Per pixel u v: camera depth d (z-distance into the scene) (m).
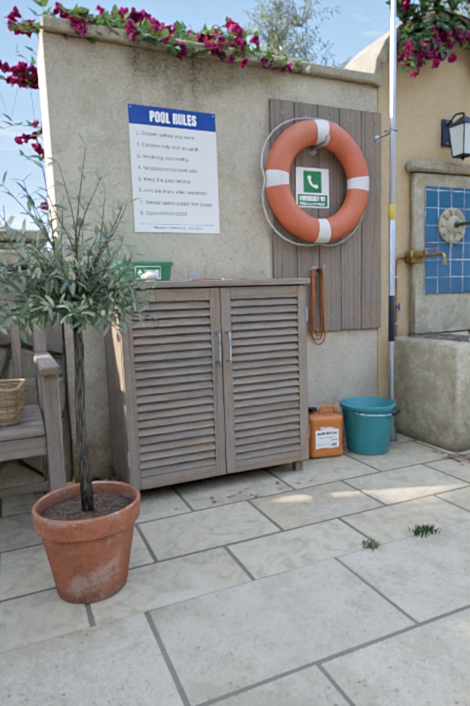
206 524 1.911
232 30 2.313
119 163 2.328
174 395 2.121
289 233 2.690
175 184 2.437
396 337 2.995
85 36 2.212
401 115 2.933
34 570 1.631
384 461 2.542
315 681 1.130
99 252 1.370
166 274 2.235
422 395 2.813
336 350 2.899
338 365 2.914
